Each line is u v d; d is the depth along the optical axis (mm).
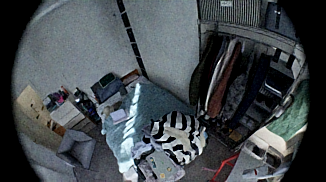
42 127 1516
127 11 1547
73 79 1889
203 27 855
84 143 1526
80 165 1152
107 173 1448
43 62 1222
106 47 2099
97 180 1322
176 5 816
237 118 833
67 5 1029
